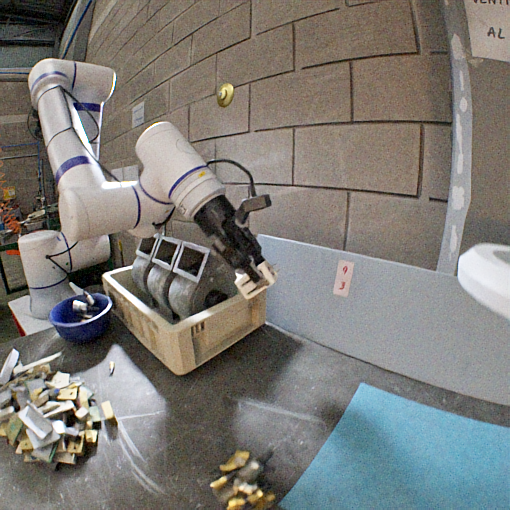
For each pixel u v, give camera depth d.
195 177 0.421
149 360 0.478
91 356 0.462
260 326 0.626
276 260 0.623
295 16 0.641
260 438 0.318
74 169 0.386
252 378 0.448
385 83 0.546
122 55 1.514
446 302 0.378
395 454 0.263
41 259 0.652
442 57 0.424
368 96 0.587
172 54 1.096
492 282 0.157
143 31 1.261
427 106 0.495
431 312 0.396
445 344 0.375
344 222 0.728
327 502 0.210
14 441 0.185
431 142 0.516
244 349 0.535
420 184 0.565
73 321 0.553
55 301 0.698
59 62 0.481
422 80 0.481
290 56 0.700
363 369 0.459
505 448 0.198
